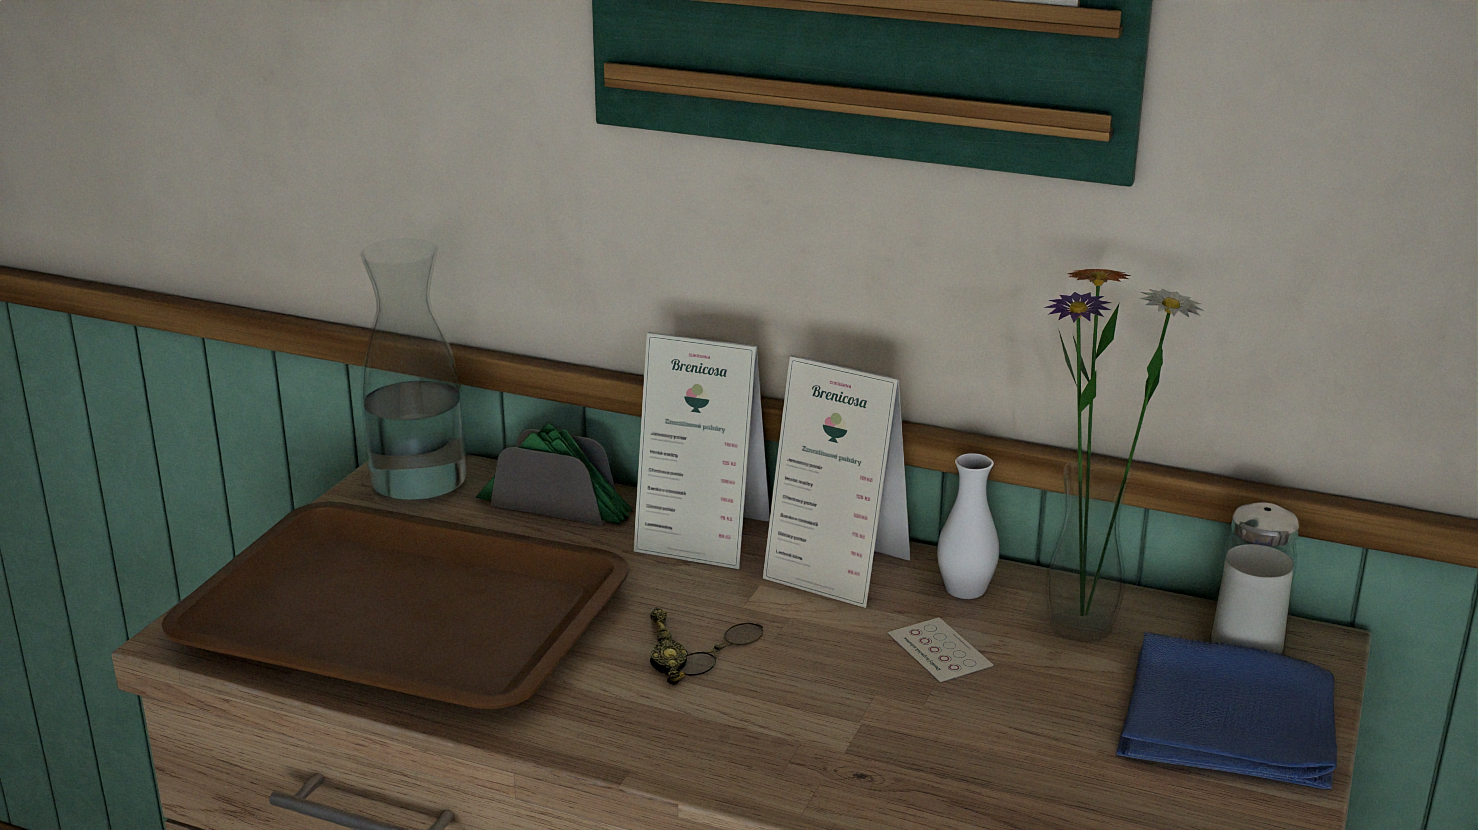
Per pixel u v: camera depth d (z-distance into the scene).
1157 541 1.546
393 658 1.443
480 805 1.392
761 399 1.650
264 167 1.779
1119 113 1.403
